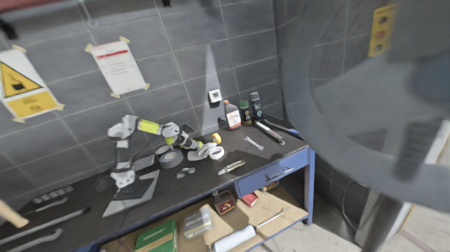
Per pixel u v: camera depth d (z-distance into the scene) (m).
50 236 0.534
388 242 0.865
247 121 1.105
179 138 0.714
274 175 0.739
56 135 0.848
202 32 0.927
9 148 0.786
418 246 0.805
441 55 0.149
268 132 0.870
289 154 0.678
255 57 1.103
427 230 0.857
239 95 1.168
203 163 0.784
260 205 1.166
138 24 0.805
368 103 0.267
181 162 0.851
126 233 1.259
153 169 0.857
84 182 0.919
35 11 0.647
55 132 0.841
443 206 0.200
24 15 0.638
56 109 0.806
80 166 0.952
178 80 0.978
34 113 0.775
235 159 0.745
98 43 0.774
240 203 1.230
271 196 1.216
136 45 0.835
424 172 0.269
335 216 1.092
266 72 1.177
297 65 0.340
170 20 0.849
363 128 0.279
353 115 0.291
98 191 0.770
